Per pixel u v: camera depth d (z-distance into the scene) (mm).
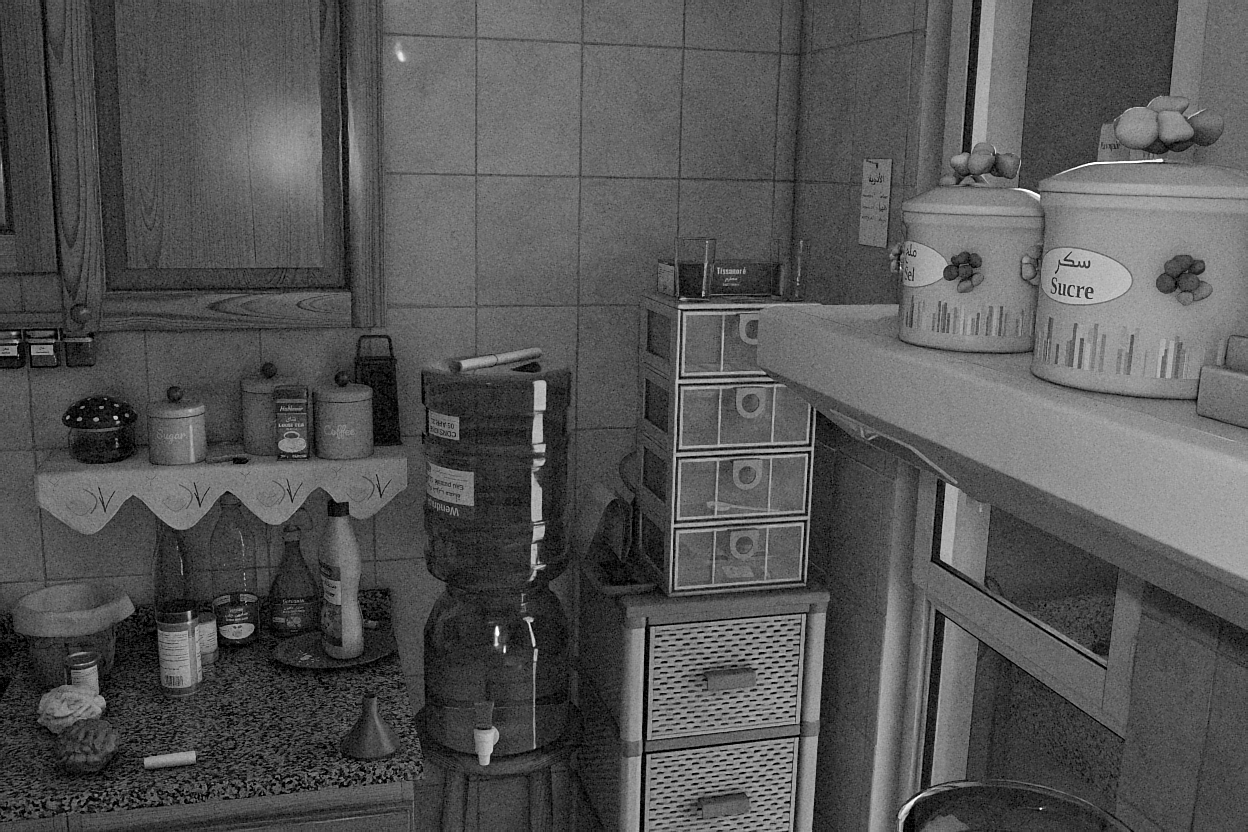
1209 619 1346
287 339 2223
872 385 978
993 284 907
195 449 2078
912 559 2106
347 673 2104
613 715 2175
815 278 2346
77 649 2004
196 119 1834
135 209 1837
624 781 2095
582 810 2467
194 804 1762
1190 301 716
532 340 2347
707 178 2375
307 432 2113
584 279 2350
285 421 2096
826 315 1139
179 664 1980
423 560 2378
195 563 2260
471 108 2226
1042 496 777
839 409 1113
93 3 1772
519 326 2335
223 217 1874
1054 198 771
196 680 2005
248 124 1856
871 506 2148
